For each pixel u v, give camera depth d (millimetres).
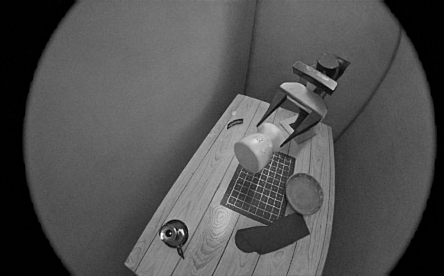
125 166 337
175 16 290
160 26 268
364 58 666
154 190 511
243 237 369
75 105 164
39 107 84
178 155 611
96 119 219
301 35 801
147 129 380
